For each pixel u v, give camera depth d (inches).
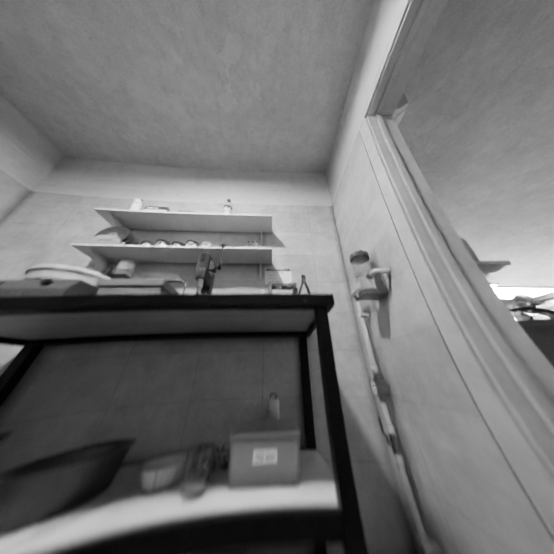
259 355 49.46
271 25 54.73
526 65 65.24
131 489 29.06
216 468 32.38
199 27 55.24
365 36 55.79
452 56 61.39
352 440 42.58
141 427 42.47
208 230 67.81
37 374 46.85
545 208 111.43
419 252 31.73
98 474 28.49
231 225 65.82
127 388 45.52
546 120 77.32
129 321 39.34
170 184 79.33
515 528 23.18
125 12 54.64
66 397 44.86
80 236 64.86
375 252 44.96
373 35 51.59
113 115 70.80
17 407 44.31
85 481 27.62
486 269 35.54
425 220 33.68
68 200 71.83
